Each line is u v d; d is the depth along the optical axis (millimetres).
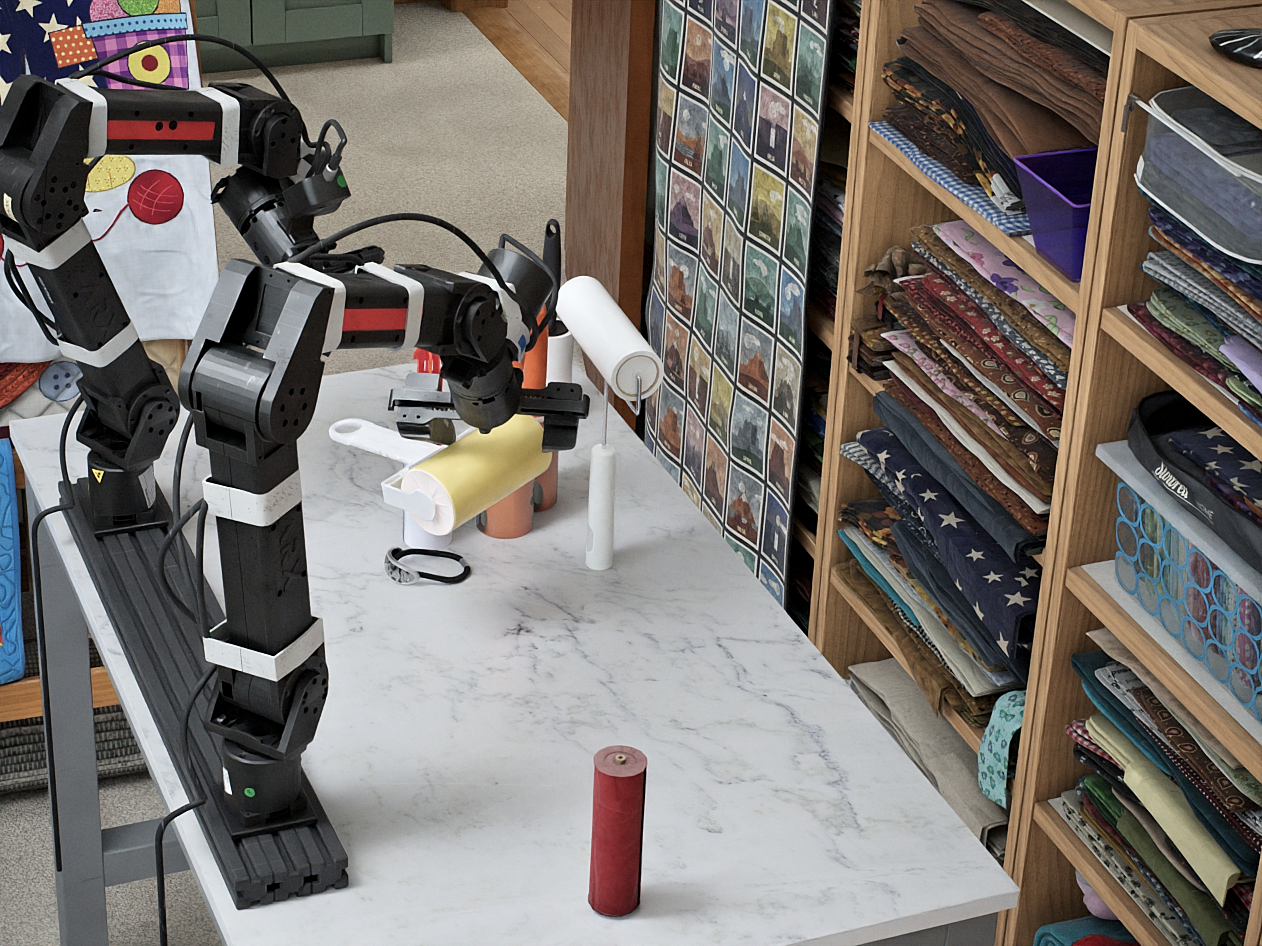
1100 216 2659
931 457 3026
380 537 2574
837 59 3191
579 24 4532
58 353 3205
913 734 3223
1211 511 2585
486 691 2350
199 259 3214
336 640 2412
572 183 4701
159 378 2466
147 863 3000
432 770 2242
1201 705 2609
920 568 3164
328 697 2331
